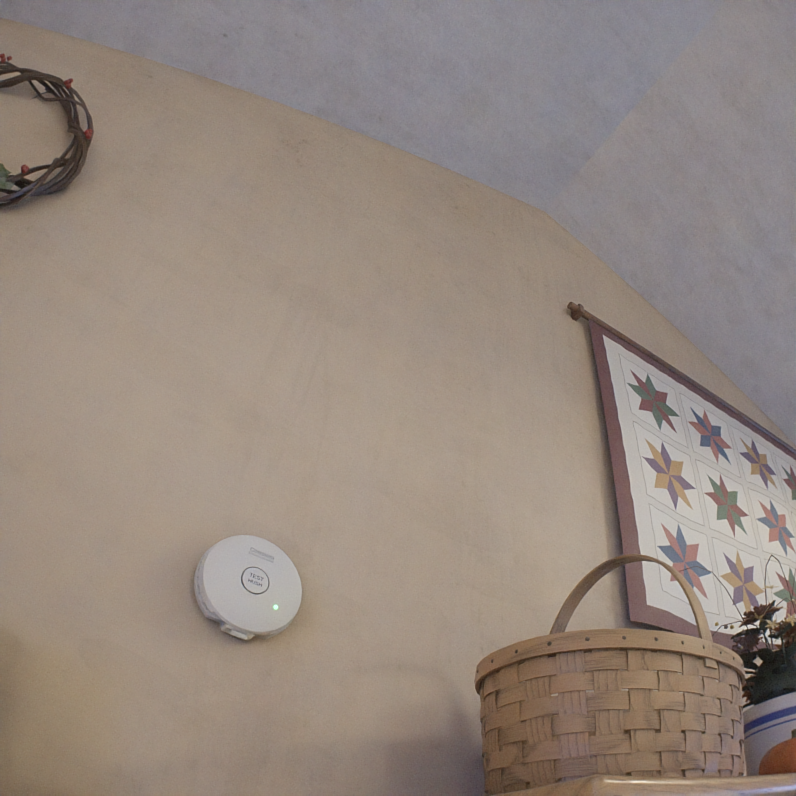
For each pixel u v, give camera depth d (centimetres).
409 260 132.2
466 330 127.3
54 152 93.9
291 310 103.4
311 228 120.7
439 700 71.7
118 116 109.6
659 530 115.3
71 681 49.7
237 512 74.7
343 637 71.2
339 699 65.2
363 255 124.4
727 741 50.5
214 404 83.2
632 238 185.9
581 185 183.9
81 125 102.0
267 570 67.2
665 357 174.2
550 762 47.1
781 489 161.4
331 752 59.9
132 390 76.8
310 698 63.4
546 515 105.2
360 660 70.2
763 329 182.9
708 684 53.6
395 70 146.5
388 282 123.2
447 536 90.8
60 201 88.5
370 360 106.3
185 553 67.2
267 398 89.1
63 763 43.3
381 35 138.4
